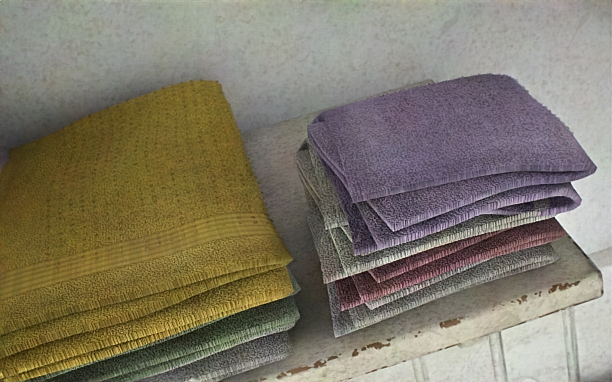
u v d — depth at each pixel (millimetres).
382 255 567
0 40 813
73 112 852
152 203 659
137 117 800
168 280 562
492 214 583
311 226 696
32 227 670
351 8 857
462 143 596
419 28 876
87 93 847
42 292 585
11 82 830
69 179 731
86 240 635
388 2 861
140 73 848
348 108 653
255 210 628
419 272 583
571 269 599
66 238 644
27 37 816
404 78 895
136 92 855
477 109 631
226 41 850
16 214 697
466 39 889
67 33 821
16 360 549
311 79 879
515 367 1051
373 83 891
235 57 858
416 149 597
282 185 781
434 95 653
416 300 593
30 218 684
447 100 645
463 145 593
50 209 691
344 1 853
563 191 571
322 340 597
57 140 804
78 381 559
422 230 547
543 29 898
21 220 685
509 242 592
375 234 548
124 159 734
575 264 602
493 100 637
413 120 630
